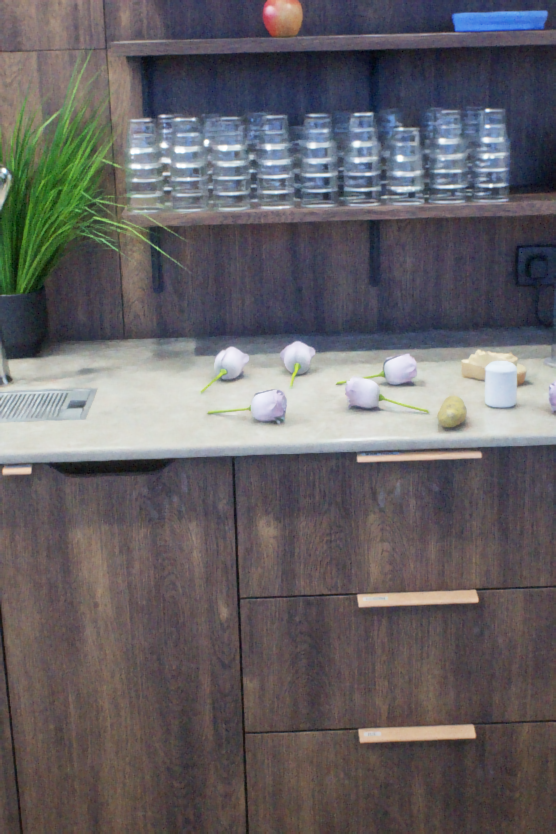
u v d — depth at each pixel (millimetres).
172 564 2139
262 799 2274
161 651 2184
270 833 2295
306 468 2098
